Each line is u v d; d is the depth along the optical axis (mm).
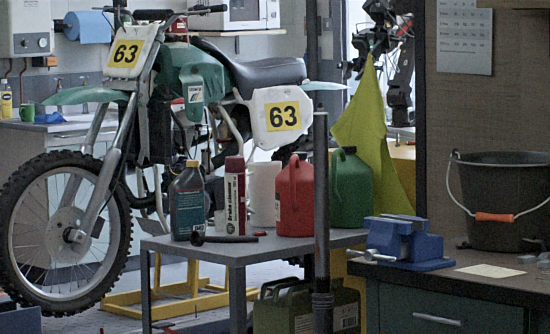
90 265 8037
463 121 4276
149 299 4366
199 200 4278
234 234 4317
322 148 3993
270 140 6513
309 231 4298
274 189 4488
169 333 5860
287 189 4289
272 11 9001
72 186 6055
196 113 6177
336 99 9352
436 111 4349
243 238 4225
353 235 4321
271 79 6543
